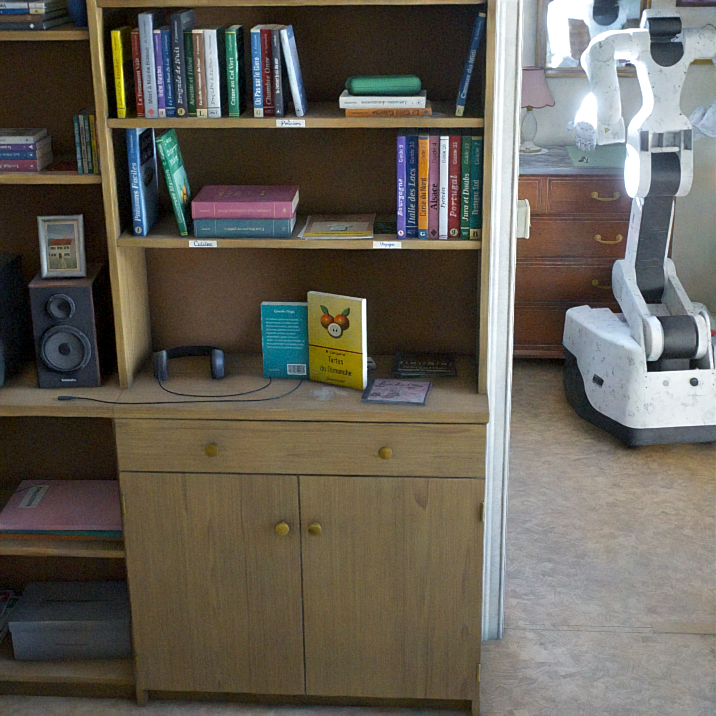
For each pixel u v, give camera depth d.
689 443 4.353
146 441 2.684
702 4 4.935
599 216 4.783
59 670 2.966
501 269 2.855
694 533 3.731
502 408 2.978
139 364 2.857
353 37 2.690
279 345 2.780
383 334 2.927
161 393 2.730
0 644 3.075
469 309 2.889
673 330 4.176
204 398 2.698
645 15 4.203
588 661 3.108
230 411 2.643
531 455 4.275
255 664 2.867
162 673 2.894
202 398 2.698
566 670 3.073
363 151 2.776
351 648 2.832
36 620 2.974
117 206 2.648
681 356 4.212
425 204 2.579
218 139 2.791
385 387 2.721
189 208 2.694
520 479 4.098
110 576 3.217
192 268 2.903
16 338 2.857
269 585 2.789
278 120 2.526
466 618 2.782
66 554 2.824
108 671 2.959
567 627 3.253
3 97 2.792
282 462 2.678
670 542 3.681
